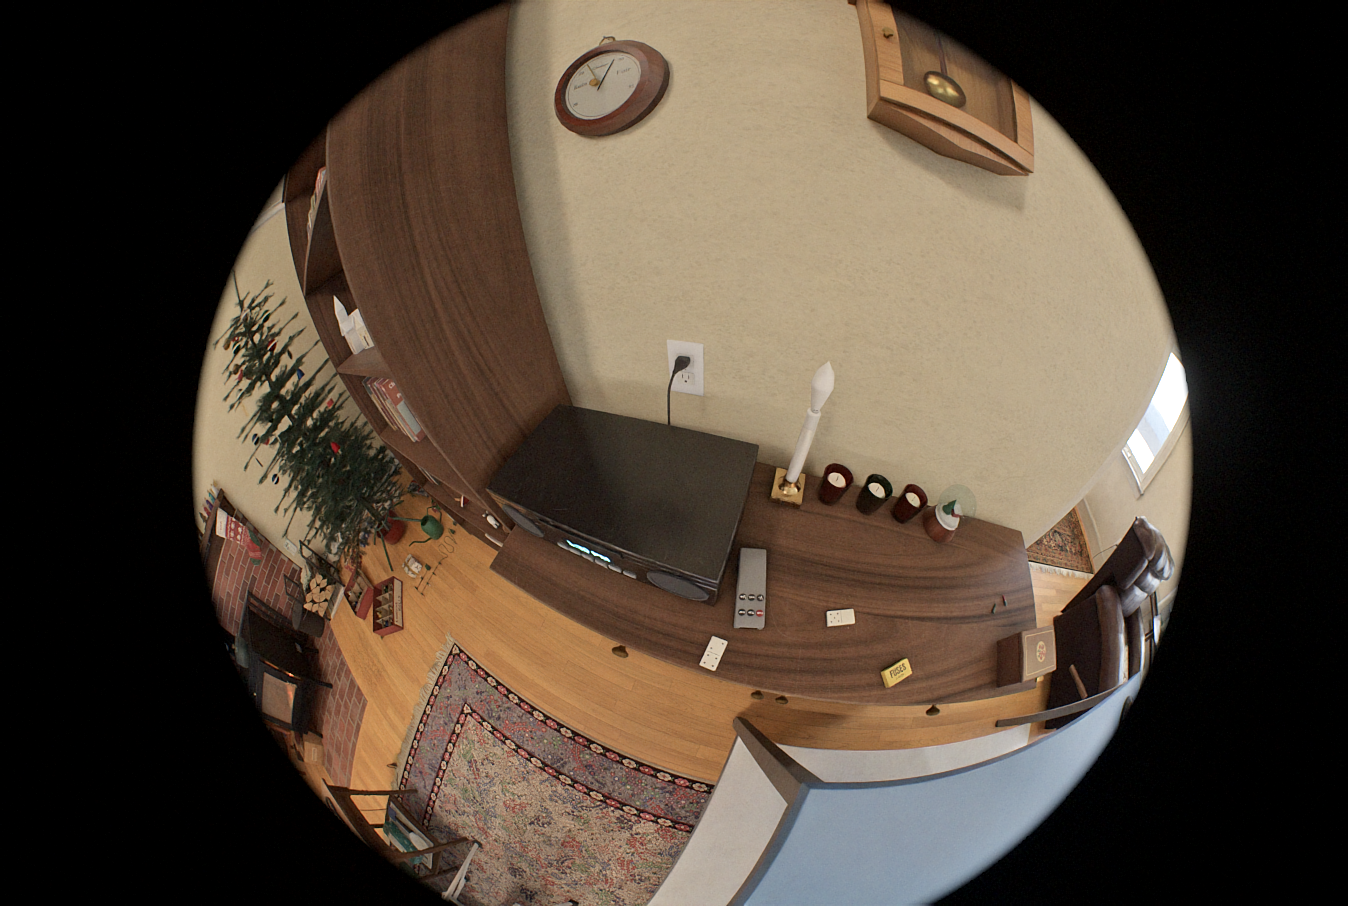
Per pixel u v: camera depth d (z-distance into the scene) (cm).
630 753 71.7
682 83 15.1
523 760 62.5
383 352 21.8
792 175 23.6
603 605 41.8
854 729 71.2
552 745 70.0
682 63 12.0
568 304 50.1
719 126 20.3
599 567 46.1
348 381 53.1
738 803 45.6
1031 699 42.7
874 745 64.1
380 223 12.3
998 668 24.4
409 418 61.7
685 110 18.9
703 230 33.6
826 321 38.0
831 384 35.0
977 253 19.2
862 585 41.8
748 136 20.7
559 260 42.7
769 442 60.5
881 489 48.2
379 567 111.4
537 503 39.2
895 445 48.6
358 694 51.4
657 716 82.7
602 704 84.9
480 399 41.4
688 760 70.3
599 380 63.5
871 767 46.5
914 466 49.9
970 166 10.4
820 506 52.7
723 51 9.4
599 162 27.2
